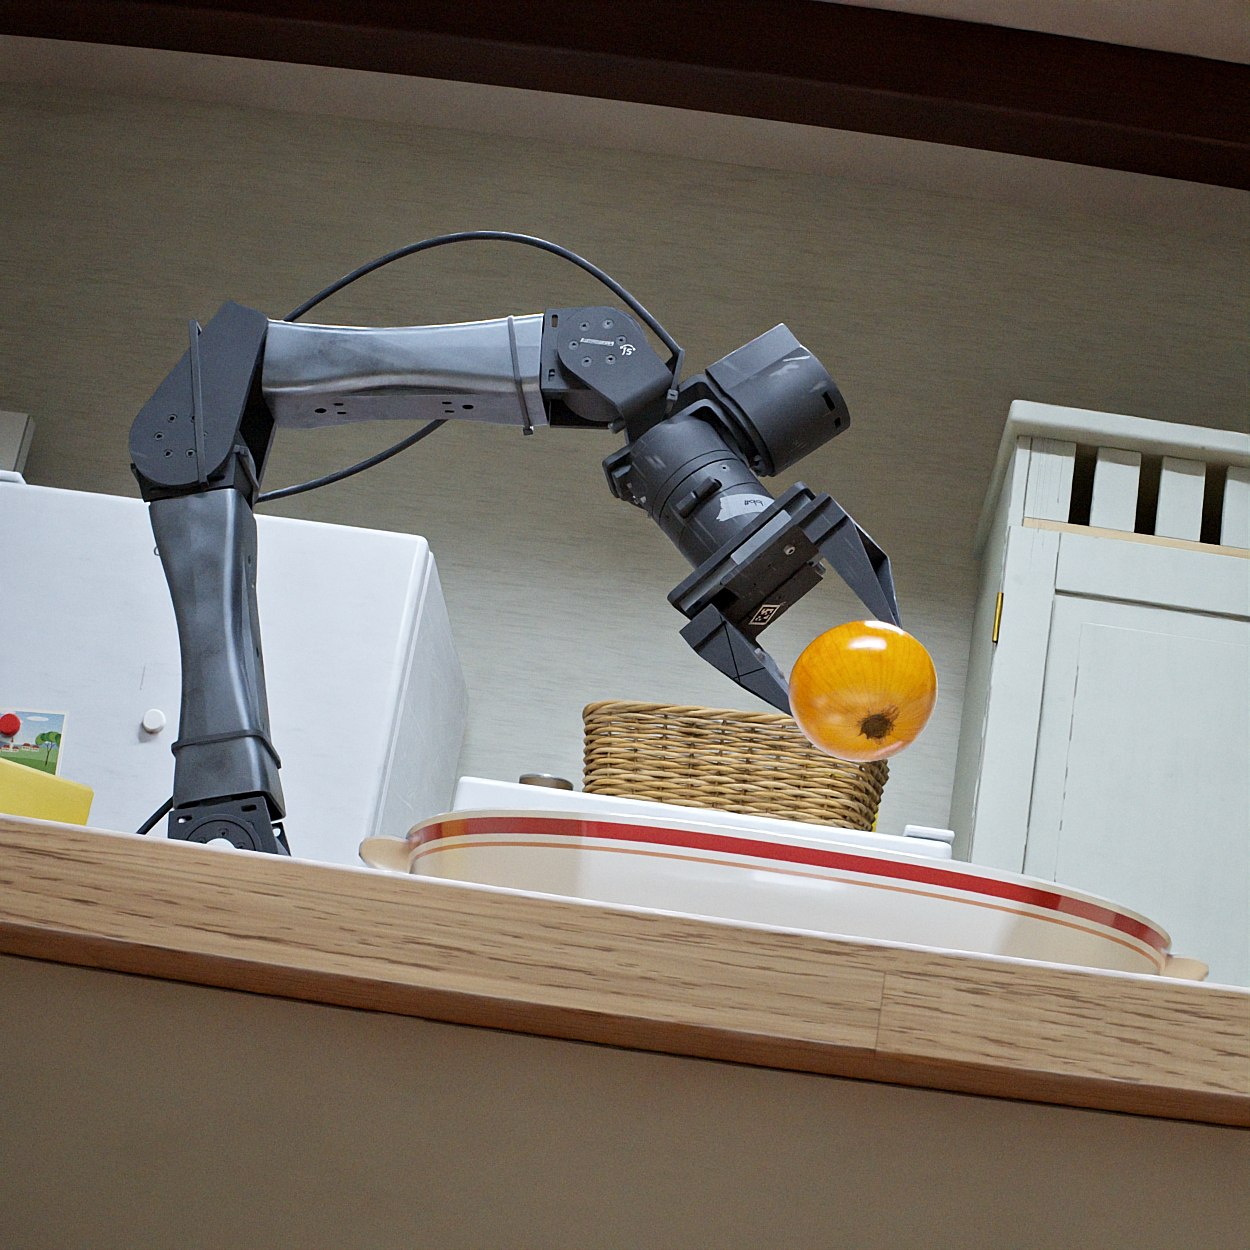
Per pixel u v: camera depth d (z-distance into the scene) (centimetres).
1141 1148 85.7
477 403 151.1
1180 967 103.0
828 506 143.2
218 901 81.6
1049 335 406.6
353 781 302.4
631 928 82.5
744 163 411.4
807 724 137.1
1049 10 360.4
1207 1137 86.0
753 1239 83.6
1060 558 340.4
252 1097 83.6
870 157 405.3
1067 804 329.9
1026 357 405.0
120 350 392.5
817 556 149.1
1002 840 327.3
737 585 144.4
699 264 405.5
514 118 405.0
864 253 408.5
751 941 82.7
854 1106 85.3
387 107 405.2
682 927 82.7
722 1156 84.4
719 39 360.5
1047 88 362.4
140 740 301.6
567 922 82.4
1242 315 410.8
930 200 412.7
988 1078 83.1
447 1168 83.5
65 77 403.9
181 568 144.3
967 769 352.8
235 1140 83.1
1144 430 345.7
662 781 323.0
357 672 306.7
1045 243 411.9
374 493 388.4
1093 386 404.3
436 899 82.3
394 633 308.7
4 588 306.2
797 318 403.8
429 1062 84.5
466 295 400.4
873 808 334.3
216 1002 84.5
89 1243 81.5
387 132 408.8
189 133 405.9
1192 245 414.2
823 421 150.2
